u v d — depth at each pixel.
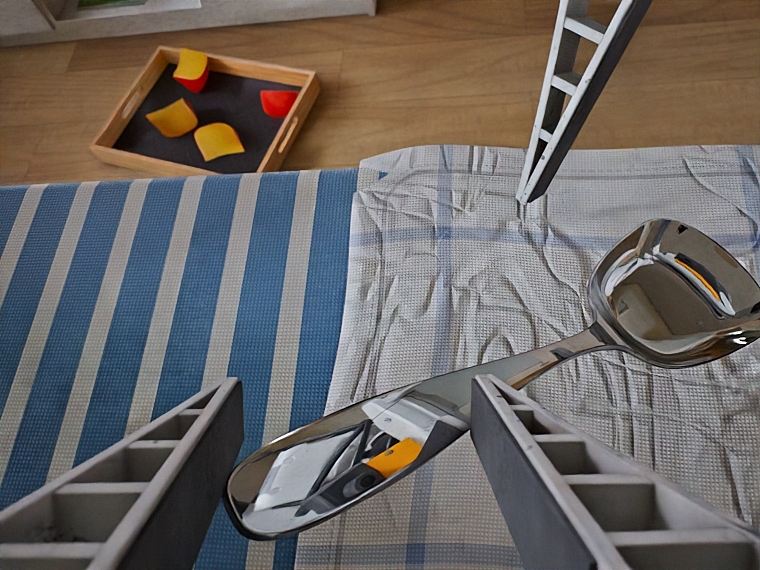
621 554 0.074
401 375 0.269
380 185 0.319
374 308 0.286
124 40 1.811
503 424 0.116
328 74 1.625
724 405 0.245
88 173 1.584
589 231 0.289
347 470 0.131
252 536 0.118
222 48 1.733
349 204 0.317
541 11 1.622
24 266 0.328
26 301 0.318
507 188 0.306
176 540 0.091
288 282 0.300
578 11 0.190
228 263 0.311
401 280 0.291
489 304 0.279
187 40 1.770
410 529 0.240
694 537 0.076
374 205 0.313
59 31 1.821
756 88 1.410
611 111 1.438
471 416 0.146
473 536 0.236
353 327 0.283
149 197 0.338
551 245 0.289
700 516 0.082
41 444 0.279
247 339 0.289
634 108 1.433
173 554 0.089
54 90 1.753
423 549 0.236
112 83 1.731
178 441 0.106
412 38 1.643
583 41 1.552
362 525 0.243
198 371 0.285
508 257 0.289
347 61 1.638
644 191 0.295
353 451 0.135
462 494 0.243
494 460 0.122
